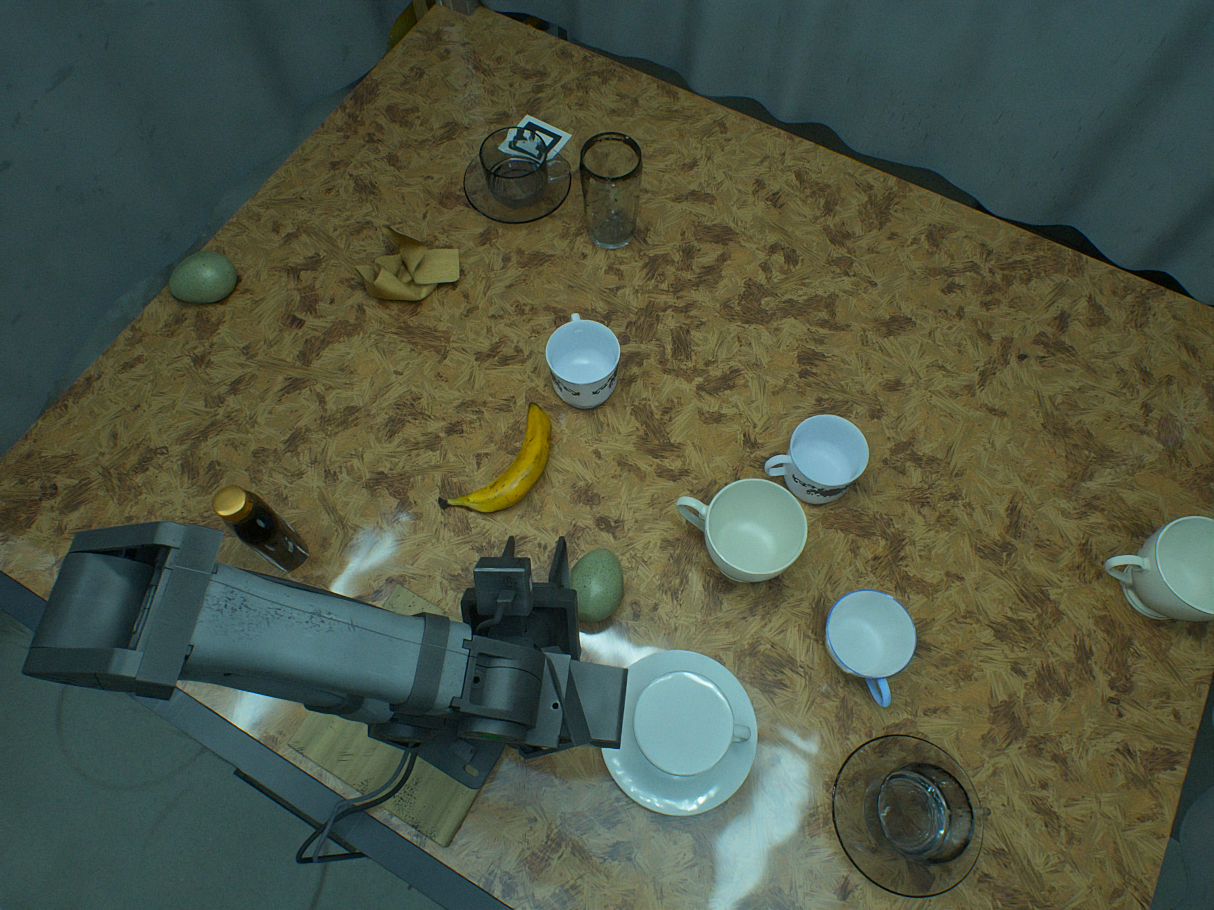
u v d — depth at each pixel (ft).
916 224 3.521
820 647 2.793
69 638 1.543
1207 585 2.781
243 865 5.224
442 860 2.526
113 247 3.190
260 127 3.507
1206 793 2.598
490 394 3.179
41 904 5.130
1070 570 2.906
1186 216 3.123
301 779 2.626
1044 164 3.248
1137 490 3.030
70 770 5.446
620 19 3.740
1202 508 3.003
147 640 1.449
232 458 3.065
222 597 1.537
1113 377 3.222
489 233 3.491
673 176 3.621
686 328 3.304
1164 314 3.342
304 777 2.629
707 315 3.330
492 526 2.962
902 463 3.070
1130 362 3.250
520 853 2.534
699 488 3.025
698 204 3.559
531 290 3.375
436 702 1.738
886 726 2.690
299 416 3.137
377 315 3.323
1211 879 2.409
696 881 2.505
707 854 2.536
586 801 2.595
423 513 2.981
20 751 5.493
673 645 2.793
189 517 2.971
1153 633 2.817
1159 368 3.240
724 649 2.789
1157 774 2.635
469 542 2.938
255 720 2.689
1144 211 3.214
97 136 2.864
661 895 2.490
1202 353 3.268
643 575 2.892
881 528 2.966
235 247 3.456
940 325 3.316
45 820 5.324
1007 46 3.020
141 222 3.200
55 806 5.357
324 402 3.162
